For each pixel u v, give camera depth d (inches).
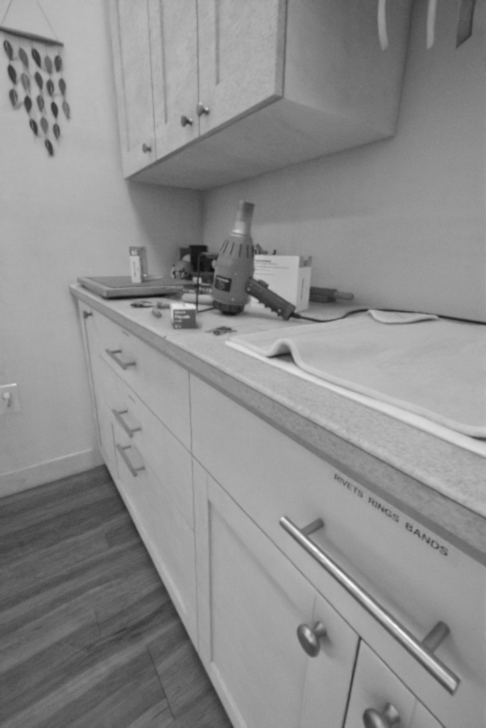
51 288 54.60
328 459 11.77
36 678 33.92
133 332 29.01
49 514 54.90
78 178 52.65
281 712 20.55
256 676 22.70
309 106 26.50
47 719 30.98
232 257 28.13
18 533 51.15
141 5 39.70
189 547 29.11
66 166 51.37
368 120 30.36
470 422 10.89
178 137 37.55
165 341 23.05
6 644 36.80
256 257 33.83
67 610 40.35
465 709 10.09
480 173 27.76
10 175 47.98
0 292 50.96
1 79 44.84
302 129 31.39
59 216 52.59
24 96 46.57
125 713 31.46
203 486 24.22
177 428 26.71
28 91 46.66
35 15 45.02
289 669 18.89
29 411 57.68
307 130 31.63
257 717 23.69
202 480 24.19
